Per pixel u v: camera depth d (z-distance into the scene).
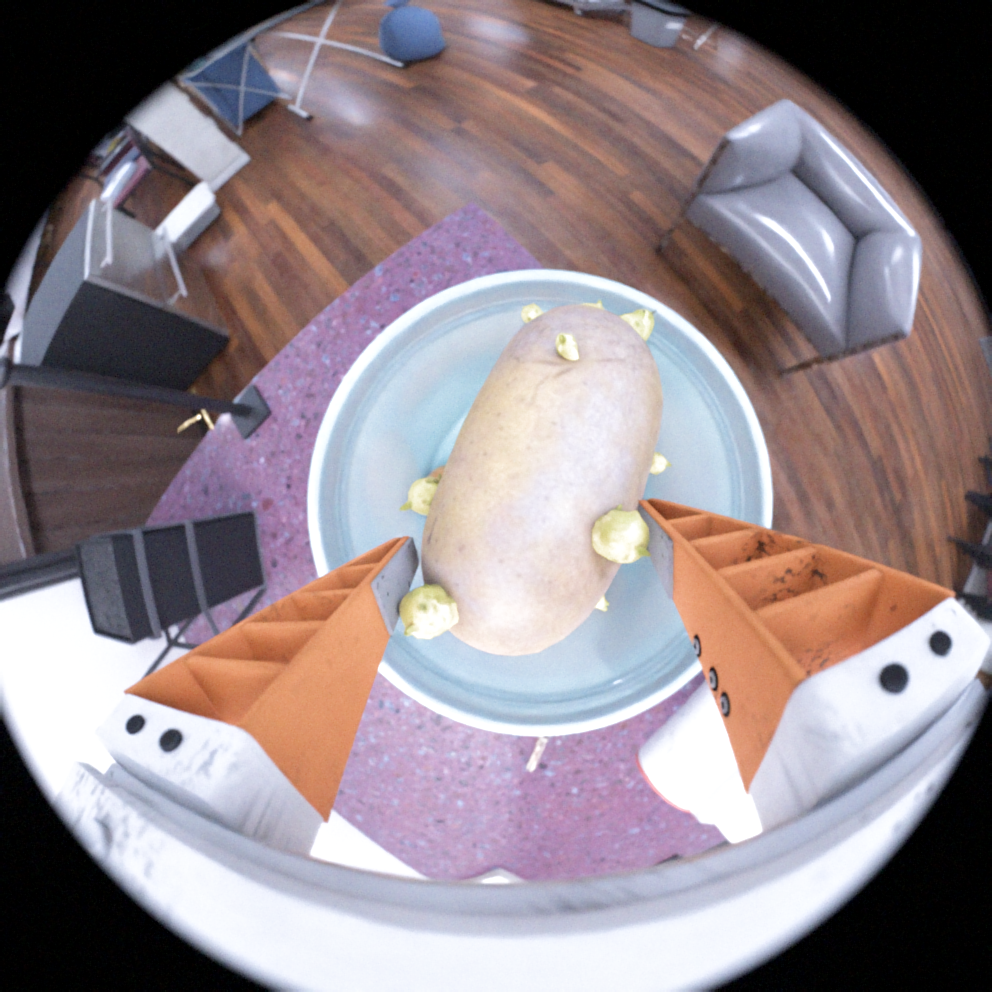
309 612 0.080
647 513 0.092
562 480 0.086
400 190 1.282
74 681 0.294
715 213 0.837
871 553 1.262
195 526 0.414
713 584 0.054
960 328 1.035
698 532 0.081
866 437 1.228
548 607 0.086
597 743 0.547
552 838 0.568
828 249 0.731
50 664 0.261
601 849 0.566
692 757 0.325
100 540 0.272
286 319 1.349
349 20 1.121
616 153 1.209
